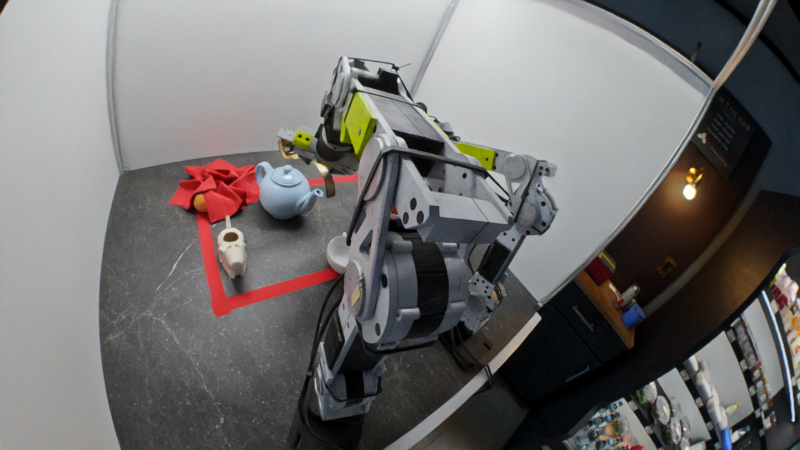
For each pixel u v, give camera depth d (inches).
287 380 16.81
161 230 20.00
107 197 17.03
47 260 5.71
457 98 37.48
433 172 8.49
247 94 27.68
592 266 42.93
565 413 38.85
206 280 19.27
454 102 38.09
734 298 15.17
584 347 41.34
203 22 16.88
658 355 26.99
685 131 15.04
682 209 31.90
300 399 14.54
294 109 33.83
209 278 19.52
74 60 5.31
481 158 17.95
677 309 30.37
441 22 34.10
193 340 15.42
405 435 16.90
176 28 15.18
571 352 43.63
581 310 41.33
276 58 26.31
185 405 11.92
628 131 20.72
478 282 20.86
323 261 26.12
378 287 6.62
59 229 7.43
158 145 23.62
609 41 18.28
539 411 48.98
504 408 54.87
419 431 17.46
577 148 26.27
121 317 12.93
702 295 24.43
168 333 14.64
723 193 23.17
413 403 19.02
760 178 14.29
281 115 33.28
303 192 26.48
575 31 20.93
